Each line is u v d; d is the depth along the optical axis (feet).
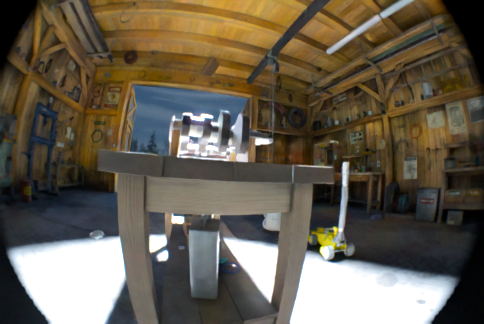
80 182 11.505
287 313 1.519
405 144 8.776
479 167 2.419
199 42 11.107
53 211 4.711
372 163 11.628
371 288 2.445
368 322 1.479
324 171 1.522
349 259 4.133
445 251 2.247
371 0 5.112
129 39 9.677
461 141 4.356
